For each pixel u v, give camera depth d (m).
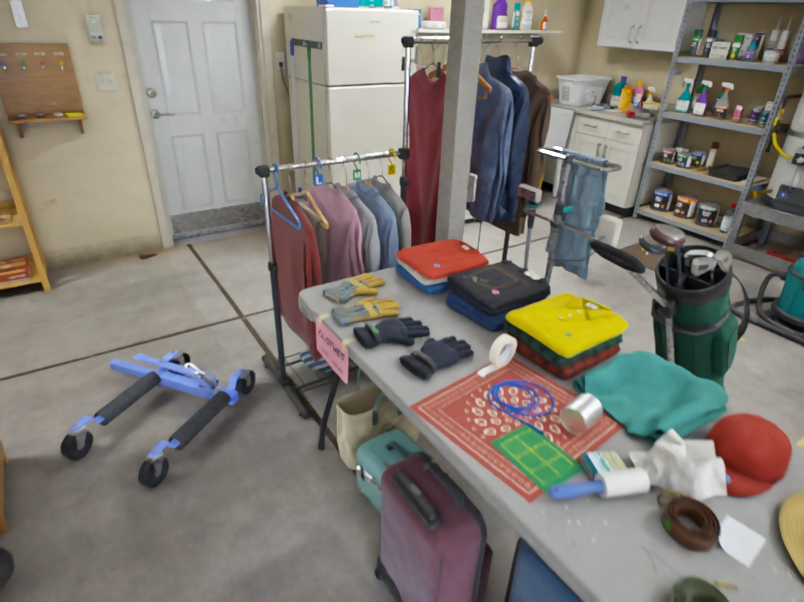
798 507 1.120
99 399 2.498
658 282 1.890
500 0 4.525
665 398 1.423
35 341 2.904
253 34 3.845
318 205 2.437
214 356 2.830
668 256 1.878
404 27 3.588
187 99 3.820
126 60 3.411
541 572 1.233
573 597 1.170
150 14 3.485
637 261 1.481
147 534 1.873
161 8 3.504
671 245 1.592
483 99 2.307
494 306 1.701
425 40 2.216
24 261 3.445
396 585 1.625
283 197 2.107
